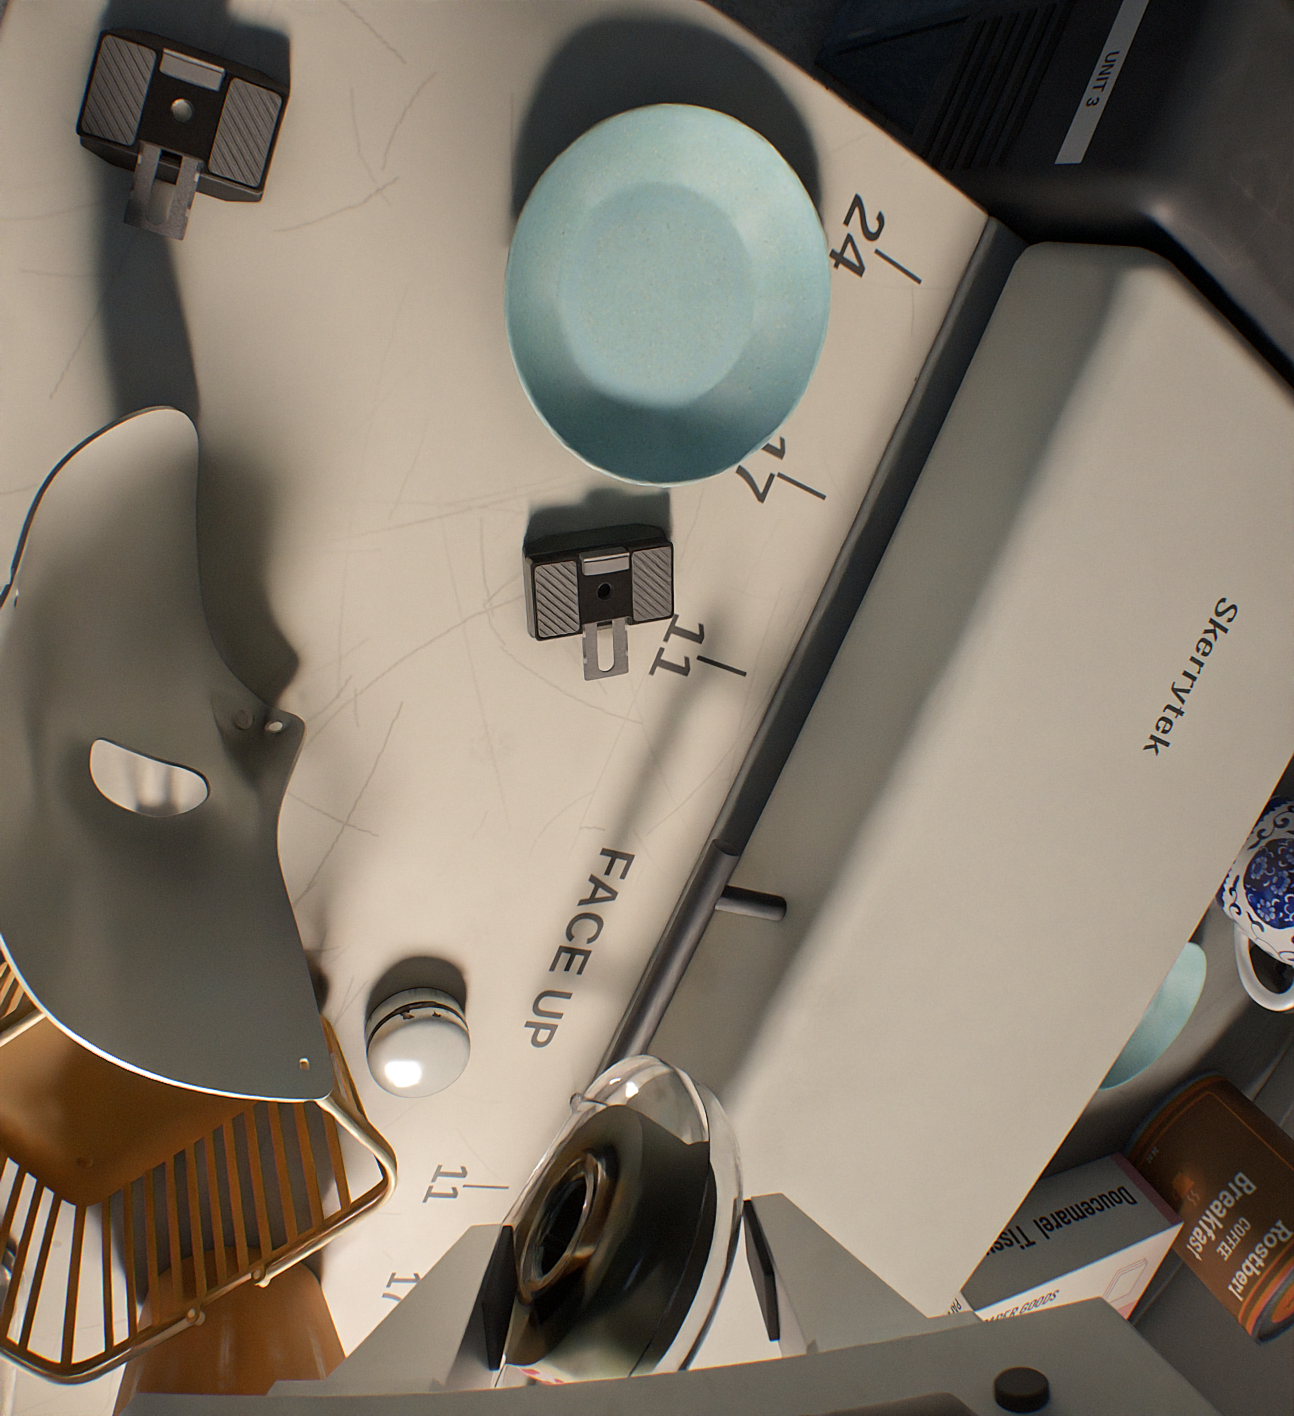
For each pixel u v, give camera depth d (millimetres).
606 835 398
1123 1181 675
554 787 380
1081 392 309
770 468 364
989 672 329
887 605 366
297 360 287
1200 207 299
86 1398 409
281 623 315
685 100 301
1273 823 575
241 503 296
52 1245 369
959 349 376
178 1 237
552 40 279
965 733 335
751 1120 372
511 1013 414
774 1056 364
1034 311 334
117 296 260
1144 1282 660
